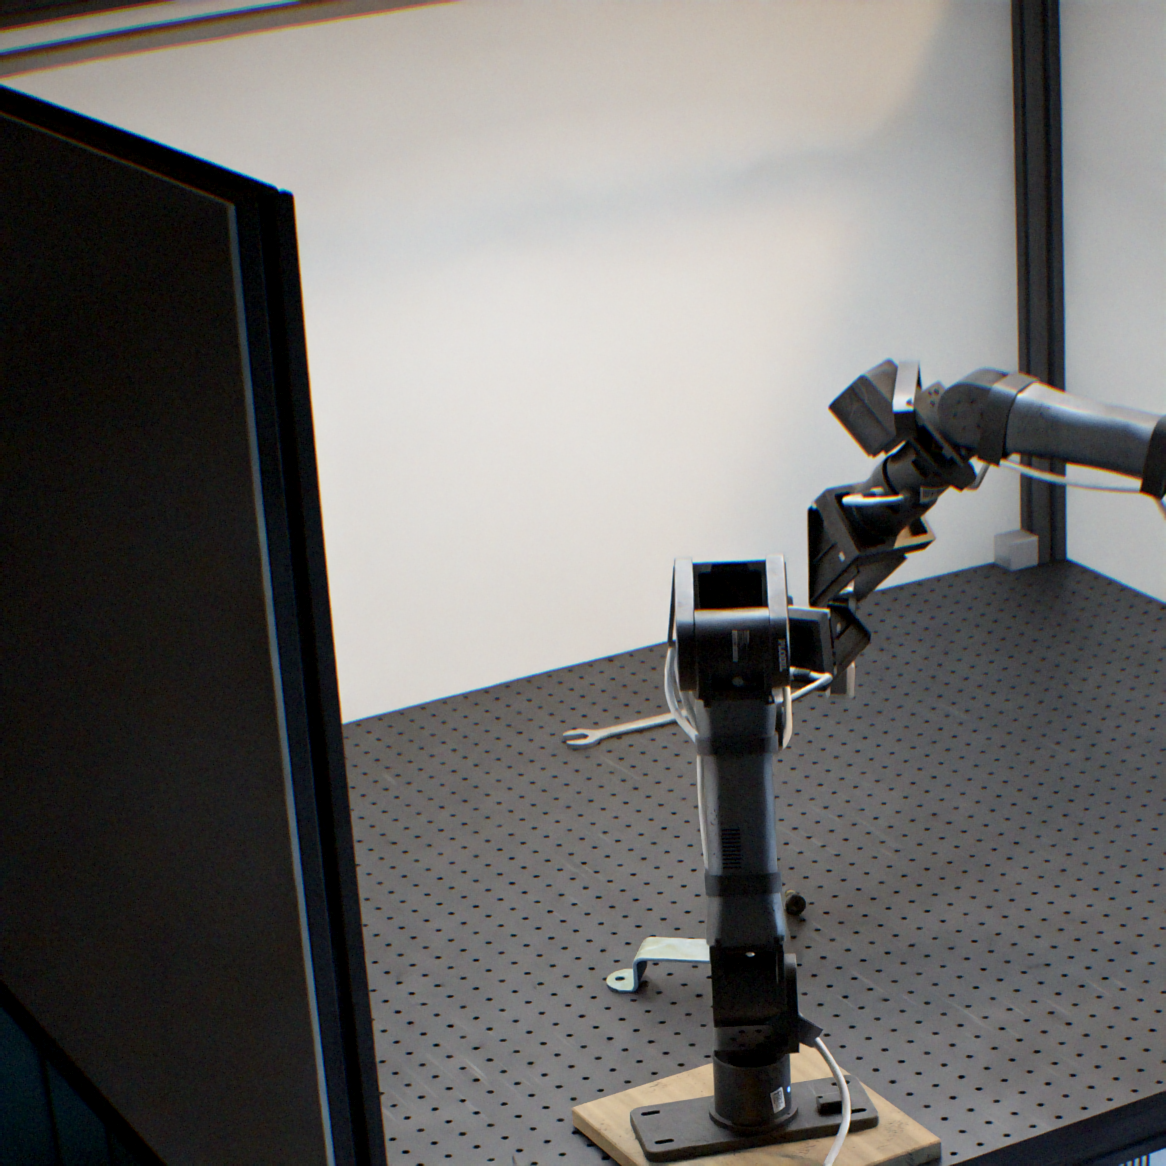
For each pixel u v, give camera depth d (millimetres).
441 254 3230
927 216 3512
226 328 1955
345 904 2149
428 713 3413
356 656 3373
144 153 2087
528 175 3243
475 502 3371
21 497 2434
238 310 1934
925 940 2878
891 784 3189
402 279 3220
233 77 3032
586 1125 2585
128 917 2482
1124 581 3671
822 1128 2539
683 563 2511
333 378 3226
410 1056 2728
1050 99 3484
